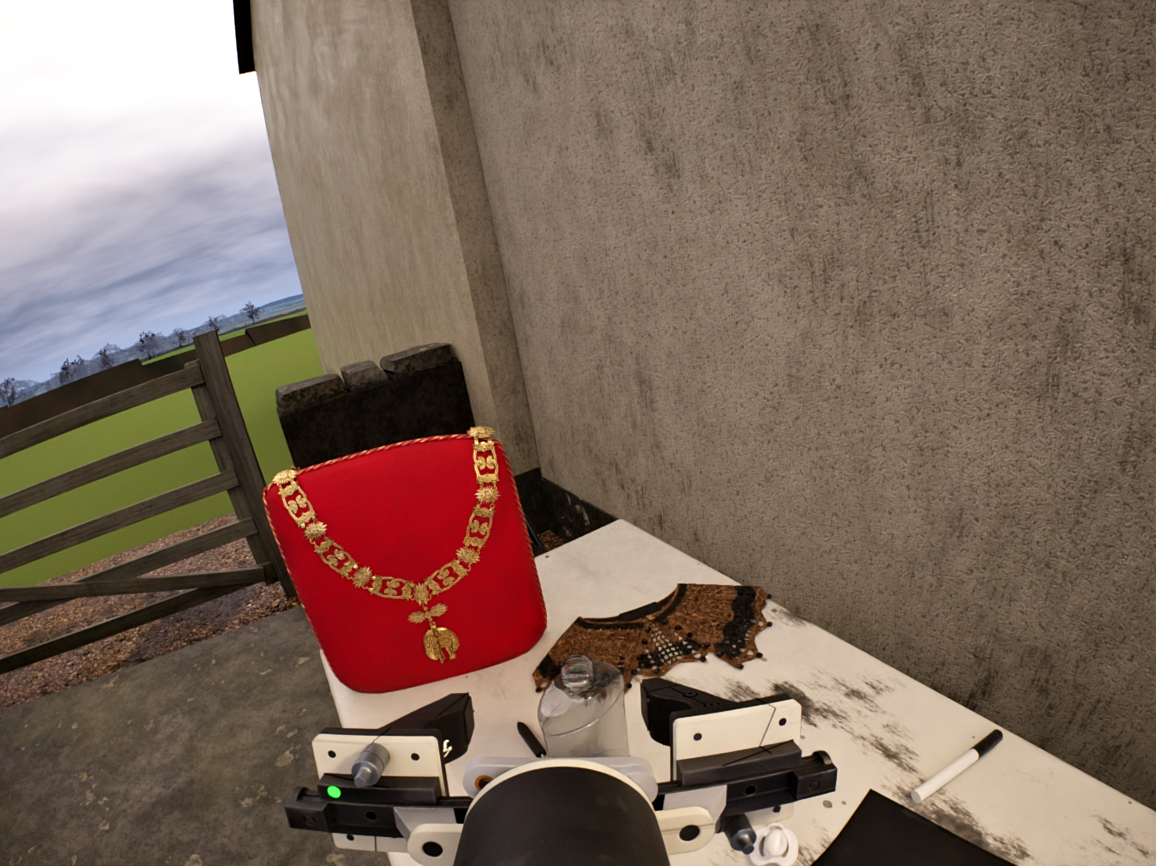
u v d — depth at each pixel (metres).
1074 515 0.593
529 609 0.717
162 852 1.136
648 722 0.209
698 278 1.247
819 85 0.767
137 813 1.266
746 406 1.248
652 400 1.578
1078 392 0.551
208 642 2.141
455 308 2.337
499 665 0.731
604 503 2.037
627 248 1.440
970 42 0.497
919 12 0.541
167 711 1.728
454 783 0.552
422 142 2.060
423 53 1.792
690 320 1.324
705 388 1.359
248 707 1.724
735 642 0.665
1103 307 0.479
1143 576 0.483
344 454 2.350
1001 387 0.675
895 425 0.893
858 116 0.731
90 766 1.449
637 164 1.277
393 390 2.381
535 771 0.129
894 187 0.731
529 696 0.664
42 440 1.798
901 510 0.927
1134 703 0.492
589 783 0.122
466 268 2.105
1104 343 0.493
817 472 1.107
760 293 1.095
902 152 0.690
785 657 0.620
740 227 1.075
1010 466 0.691
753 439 1.260
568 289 1.778
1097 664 0.566
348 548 0.624
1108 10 0.289
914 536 0.911
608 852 0.094
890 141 0.700
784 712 0.152
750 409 1.239
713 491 1.457
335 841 0.160
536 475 2.465
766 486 1.266
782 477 1.209
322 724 1.615
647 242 1.360
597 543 0.981
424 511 0.632
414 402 2.437
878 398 0.912
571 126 1.442
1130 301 0.437
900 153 0.694
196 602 2.258
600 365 1.764
